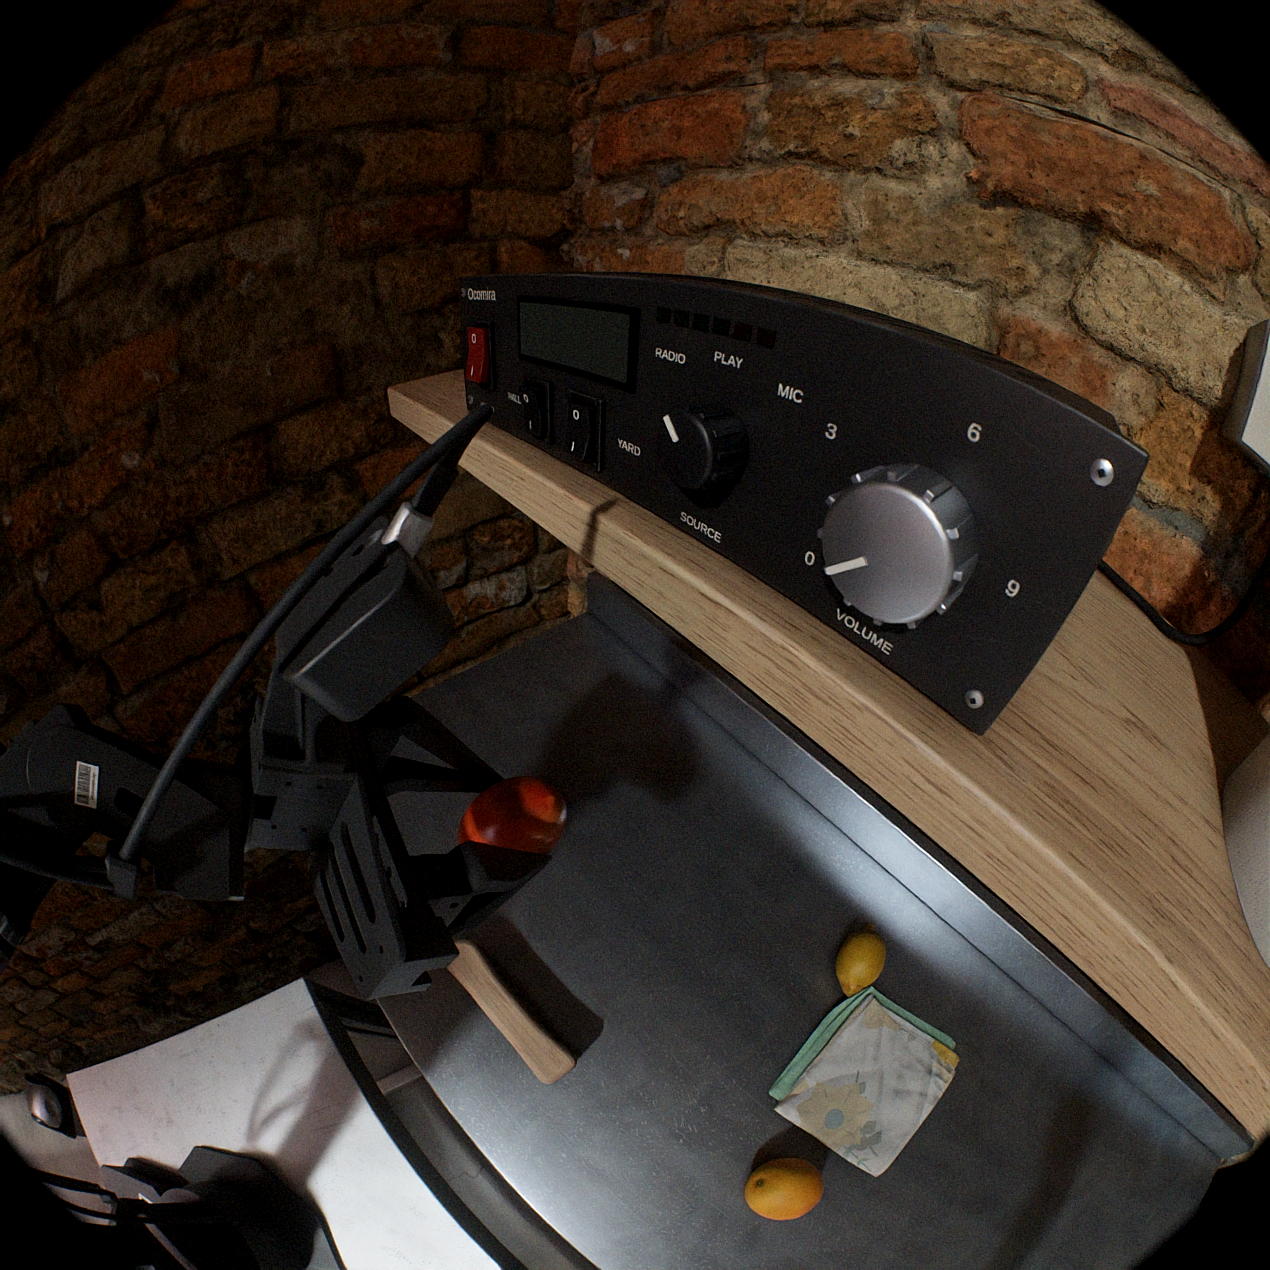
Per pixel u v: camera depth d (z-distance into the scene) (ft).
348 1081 0.933
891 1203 0.680
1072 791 0.368
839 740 0.497
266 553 1.657
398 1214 0.626
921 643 0.414
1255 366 0.242
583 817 1.736
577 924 1.447
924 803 0.431
